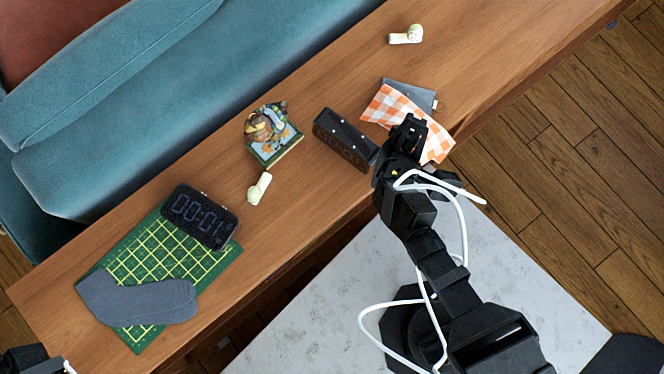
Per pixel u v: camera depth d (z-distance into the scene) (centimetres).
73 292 106.3
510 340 65.6
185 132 112.3
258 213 109.1
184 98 106.7
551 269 178.6
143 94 106.7
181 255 107.4
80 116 105.8
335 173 110.6
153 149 109.0
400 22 116.6
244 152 111.4
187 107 107.4
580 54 192.1
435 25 116.5
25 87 102.0
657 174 184.3
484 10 117.1
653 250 179.7
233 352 173.8
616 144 186.2
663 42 192.9
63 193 103.7
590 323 108.6
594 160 185.2
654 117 187.9
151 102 106.4
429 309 87.1
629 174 184.3
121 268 106.9
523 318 66.6
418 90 113.1
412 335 100.2
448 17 116.8
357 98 113.5
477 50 115.4
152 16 105.0
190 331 105.0
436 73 114.5
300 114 112.9
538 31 116.2
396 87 113.2
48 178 103.8
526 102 188.9
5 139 102.9
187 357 165.3
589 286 177.6
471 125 178.5
